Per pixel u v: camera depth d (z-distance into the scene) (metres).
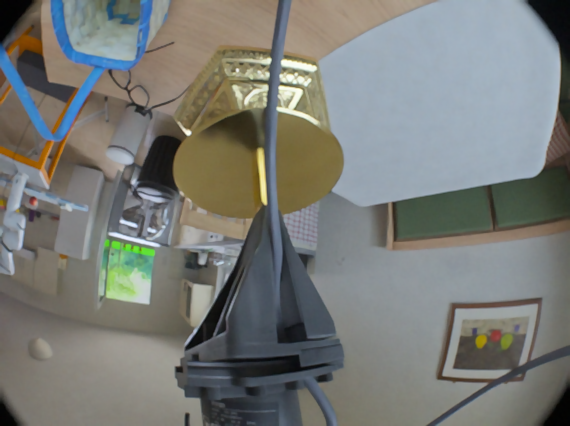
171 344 2.905
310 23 0.203
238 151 0.119
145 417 1.001
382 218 1.350
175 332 3.455
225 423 0.064
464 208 0.847
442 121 0.325
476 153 0.374
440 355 0.789
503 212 0.647
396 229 1.212
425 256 1.054
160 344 2.763
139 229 2.404
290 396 0.083
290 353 0.076
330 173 0.148
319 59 0.269
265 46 0.253
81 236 2.163
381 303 1.206
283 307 0.103
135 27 0.155
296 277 0.105
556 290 0.297
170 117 1.448
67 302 2.164
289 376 0.069
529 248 0.517
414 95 0.289
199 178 0.136
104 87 0.289
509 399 0.280
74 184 2.112
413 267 1.100
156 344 2.710
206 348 0.086
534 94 0.112
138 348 2.333
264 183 0.140
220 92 0.125
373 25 0.183
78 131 1.419
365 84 0.300
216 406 0.071
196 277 3.933
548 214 0.395
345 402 1.127
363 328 1.251
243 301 0.080
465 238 0.830
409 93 0.289
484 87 0.192
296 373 0.071
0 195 1.007
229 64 0.115
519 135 0.232
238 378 0.061
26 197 1.470
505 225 0.633
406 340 0.993
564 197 0.290
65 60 0.164
